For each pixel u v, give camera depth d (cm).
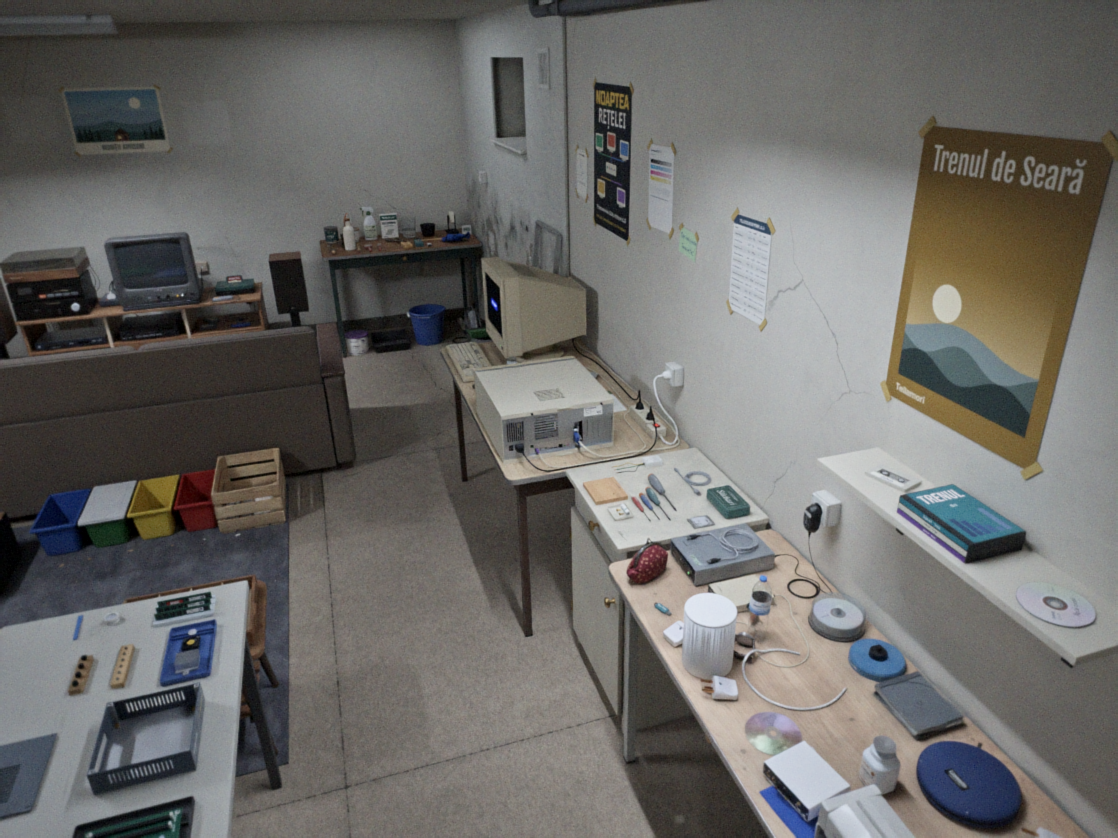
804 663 186.7
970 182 150.0
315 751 256.8
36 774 159.5
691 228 264.8
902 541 184.6
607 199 335.2
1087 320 131.2
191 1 328.7
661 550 216.4
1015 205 141.1
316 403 406.4
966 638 169.1
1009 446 150.3
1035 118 135.0
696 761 250.5
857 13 173.1
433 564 349.4
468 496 402.2
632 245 316.7
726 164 236.6
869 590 199.6
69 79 515.8
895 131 167.3
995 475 154.9
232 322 565.4
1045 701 151.2
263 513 385.5
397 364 574.0
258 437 403.9
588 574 265.9
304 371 400.8
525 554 288.9
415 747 257.6
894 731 167.7
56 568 350.7
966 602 167.5
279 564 350.5
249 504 371.8
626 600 210.5
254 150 566.3
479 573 342.8
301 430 409.6
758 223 223.9
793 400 220.4
